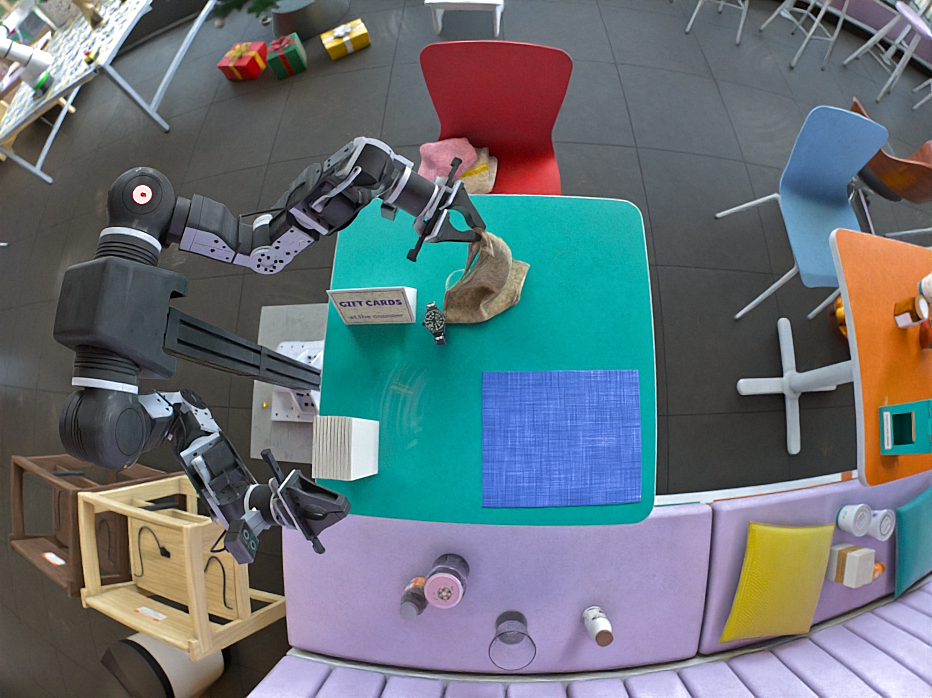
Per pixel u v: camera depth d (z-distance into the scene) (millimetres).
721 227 1598
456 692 879
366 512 777
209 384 1650
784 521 951
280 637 1426
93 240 1906
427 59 974
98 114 2195
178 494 1424
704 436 1453
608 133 1720
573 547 1003
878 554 875
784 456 1401
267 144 1868
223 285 1732
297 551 1052
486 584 1002
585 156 1704
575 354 801
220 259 572
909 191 968
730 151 1665
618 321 806
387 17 1998
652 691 805
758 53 1790
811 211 1128
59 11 1481
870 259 778
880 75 1737
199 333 594
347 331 846
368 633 996
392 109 1834
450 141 1172
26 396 1769
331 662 989
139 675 957
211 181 1862
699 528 979
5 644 1443
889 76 1734
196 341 587
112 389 394
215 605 1003
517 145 1224
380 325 842
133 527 1066
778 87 1732
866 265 777
